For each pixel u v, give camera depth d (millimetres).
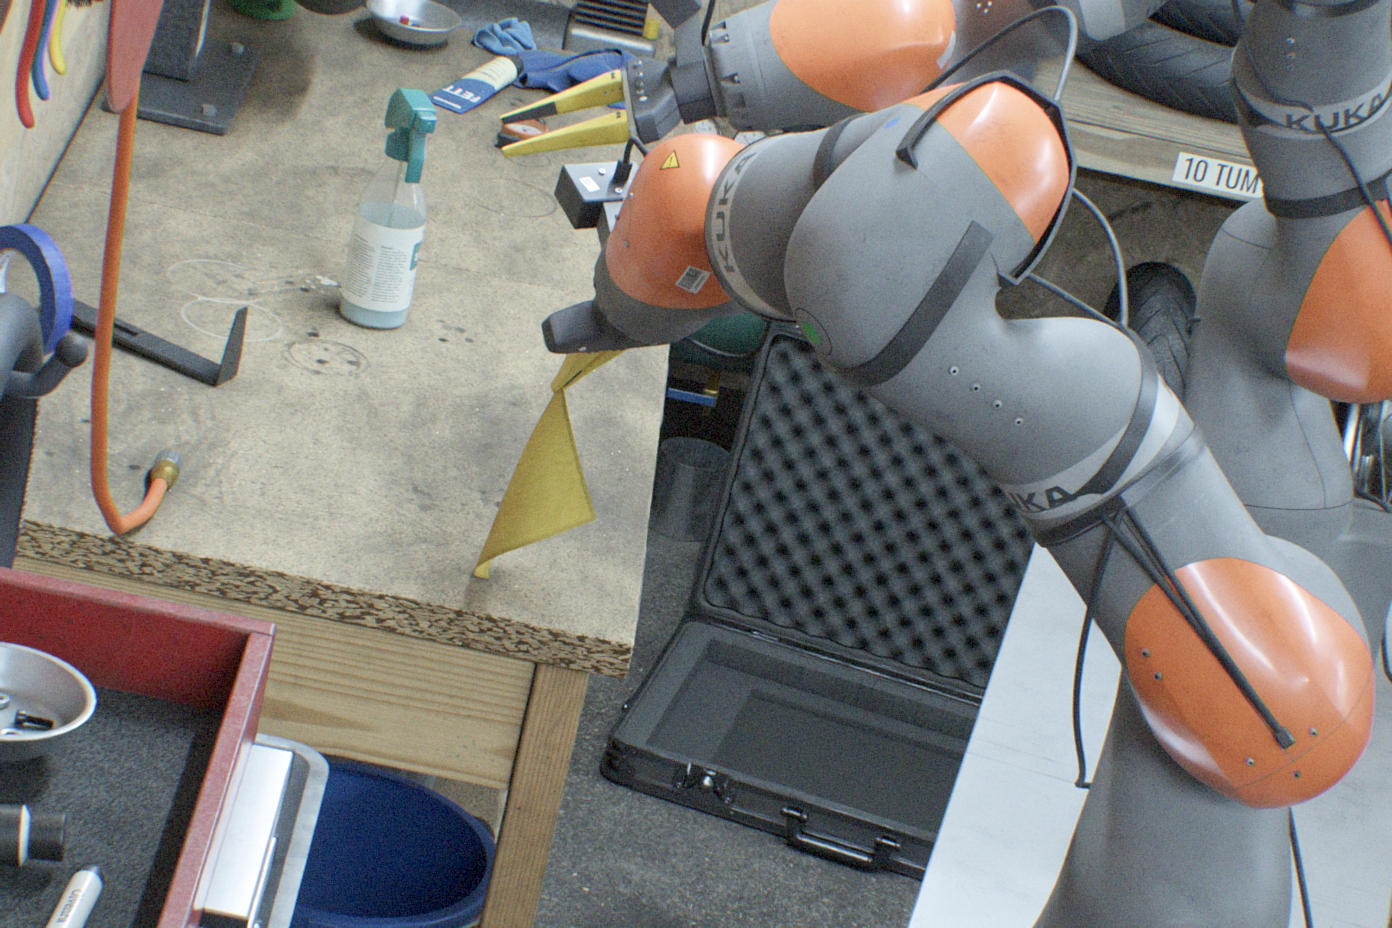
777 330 5285
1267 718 2794
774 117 3403
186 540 3409
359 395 3750
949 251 2701
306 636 3455
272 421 3658
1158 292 5507
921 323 2707
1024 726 3566
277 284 3945
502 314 3997
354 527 3499
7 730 2242
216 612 2346
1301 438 3702
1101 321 2854
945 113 2733
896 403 2757
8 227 3631
